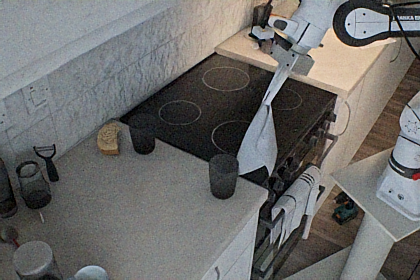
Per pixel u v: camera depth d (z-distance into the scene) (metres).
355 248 1.695
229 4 1.824
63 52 0.815
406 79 3.469
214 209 1.181
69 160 1.317
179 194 1.220
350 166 1.559
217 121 1.498
